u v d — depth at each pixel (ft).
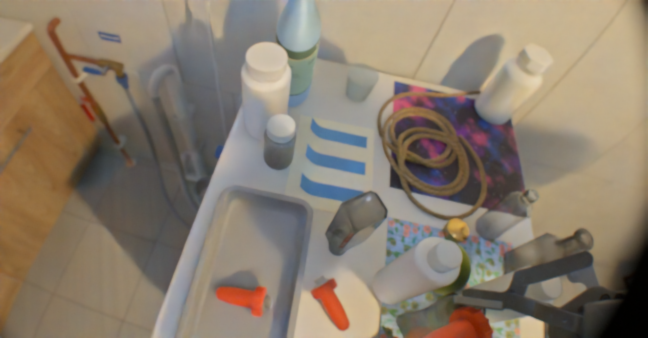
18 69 2.865
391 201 1.723
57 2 2.622
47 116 3.383
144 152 4.653
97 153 4.780
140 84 3.322
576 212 3.438
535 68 1.699
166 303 1.355
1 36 2.720
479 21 1.966
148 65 3.045
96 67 3.255
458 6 1.925
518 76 1.771
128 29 2.714
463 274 1.303
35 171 3.349
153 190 4.530
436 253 0.982
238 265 1.468
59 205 3.846
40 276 3.704
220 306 1.362
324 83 2.179
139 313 3.623
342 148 1.879
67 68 3.388
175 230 4.238
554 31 1.874
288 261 1.497
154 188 4.548
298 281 1.374
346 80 2.211
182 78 3.099
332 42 2.365
